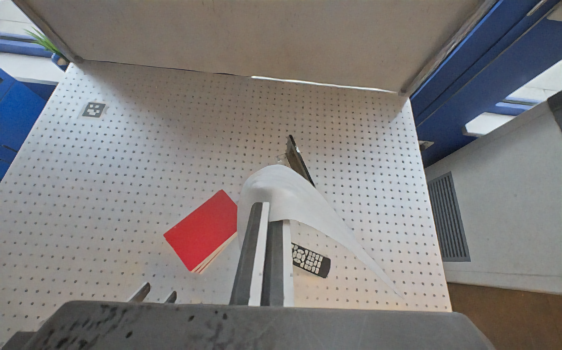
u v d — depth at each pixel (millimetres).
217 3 571
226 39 662
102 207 583
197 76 773
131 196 599
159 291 519
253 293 63
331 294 541
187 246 516
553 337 1227
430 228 620
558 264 704
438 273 576
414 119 1068
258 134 700
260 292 63
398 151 710
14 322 480
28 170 608
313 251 558
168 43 689
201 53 711
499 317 1247
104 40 694
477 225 990
